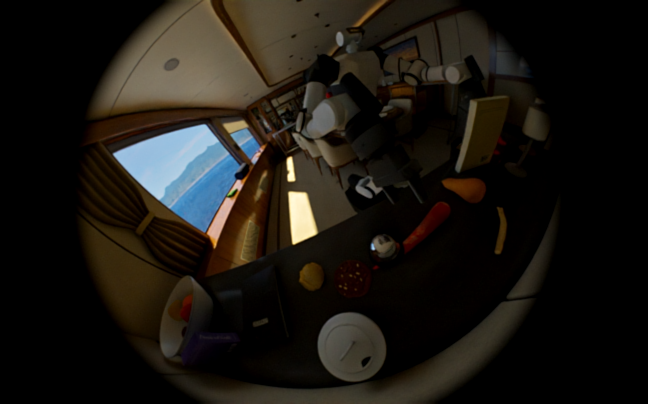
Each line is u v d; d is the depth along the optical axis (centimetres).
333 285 25.1
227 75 114.8
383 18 91.6
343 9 67.6
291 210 186.7
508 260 9.6
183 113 105.2
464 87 22.1
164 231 58.8
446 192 27.5
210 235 100.2
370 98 17.2
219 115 193.7
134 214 41.6
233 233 110.8
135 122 45.7
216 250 82.6
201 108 148.7
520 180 13.7
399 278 20.5
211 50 58.7
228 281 36.5
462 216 21.3
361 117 20.0
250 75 154.4
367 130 20.0
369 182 113.6
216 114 182.6
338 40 36.9
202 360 10.4
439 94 170.7
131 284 24.2
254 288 30.2
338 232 35.2
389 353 11.3
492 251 12.9
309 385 10.0
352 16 83.4
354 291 21.8
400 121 125.1
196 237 85.1
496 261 11.3
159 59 30.0
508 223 13.0
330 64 37.8
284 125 407.0
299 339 18.1
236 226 119.4
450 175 30.0
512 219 12.6
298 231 150.3
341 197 161.9
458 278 14.4
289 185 248.5
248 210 152.6
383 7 60.5
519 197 12.5
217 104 180.0
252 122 401.0
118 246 25.9
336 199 163.1
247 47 77.9
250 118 390.7
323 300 23.3
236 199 138.4
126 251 29.7
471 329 7.3
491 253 12.8
